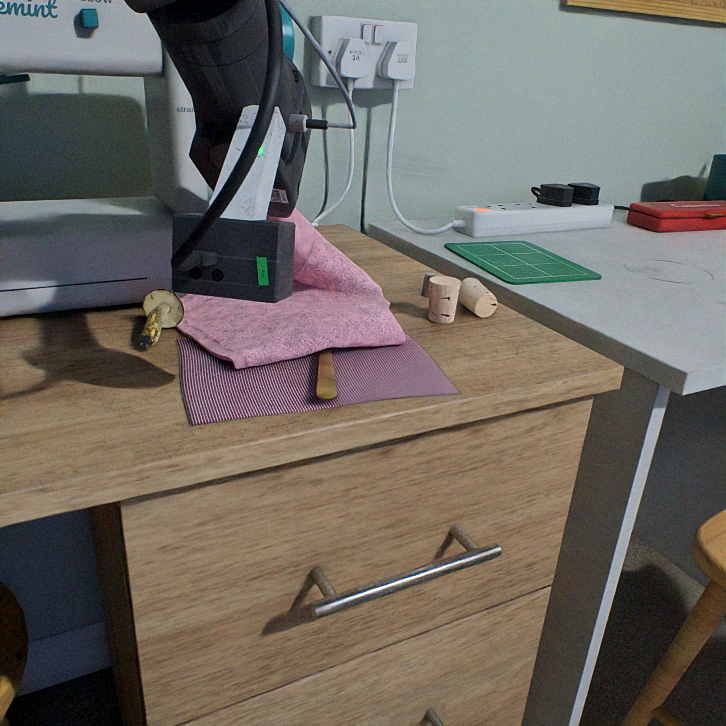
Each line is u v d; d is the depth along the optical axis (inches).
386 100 38.05
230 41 14.22
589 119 45.23
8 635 24.66
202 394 18.46
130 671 21.97
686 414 53.44
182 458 15.63
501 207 38.75
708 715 43.31
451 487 21.19
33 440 15.94
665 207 41.87
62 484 14.51
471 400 19.21
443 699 25.86
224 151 17.39
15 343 21.09
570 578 28.80
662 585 54.26
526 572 25.00
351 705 23.34
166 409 17.65
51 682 42.81
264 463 16.75
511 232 38.46
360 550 20.44
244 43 14.49
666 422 55.30
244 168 11.45
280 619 20.05
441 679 25.25
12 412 17.11
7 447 15.60
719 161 47.02
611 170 47.98
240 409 17.78
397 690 24.24
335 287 23.67
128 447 15.86
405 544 21.27
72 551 40.35
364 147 38.57
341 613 21.19
